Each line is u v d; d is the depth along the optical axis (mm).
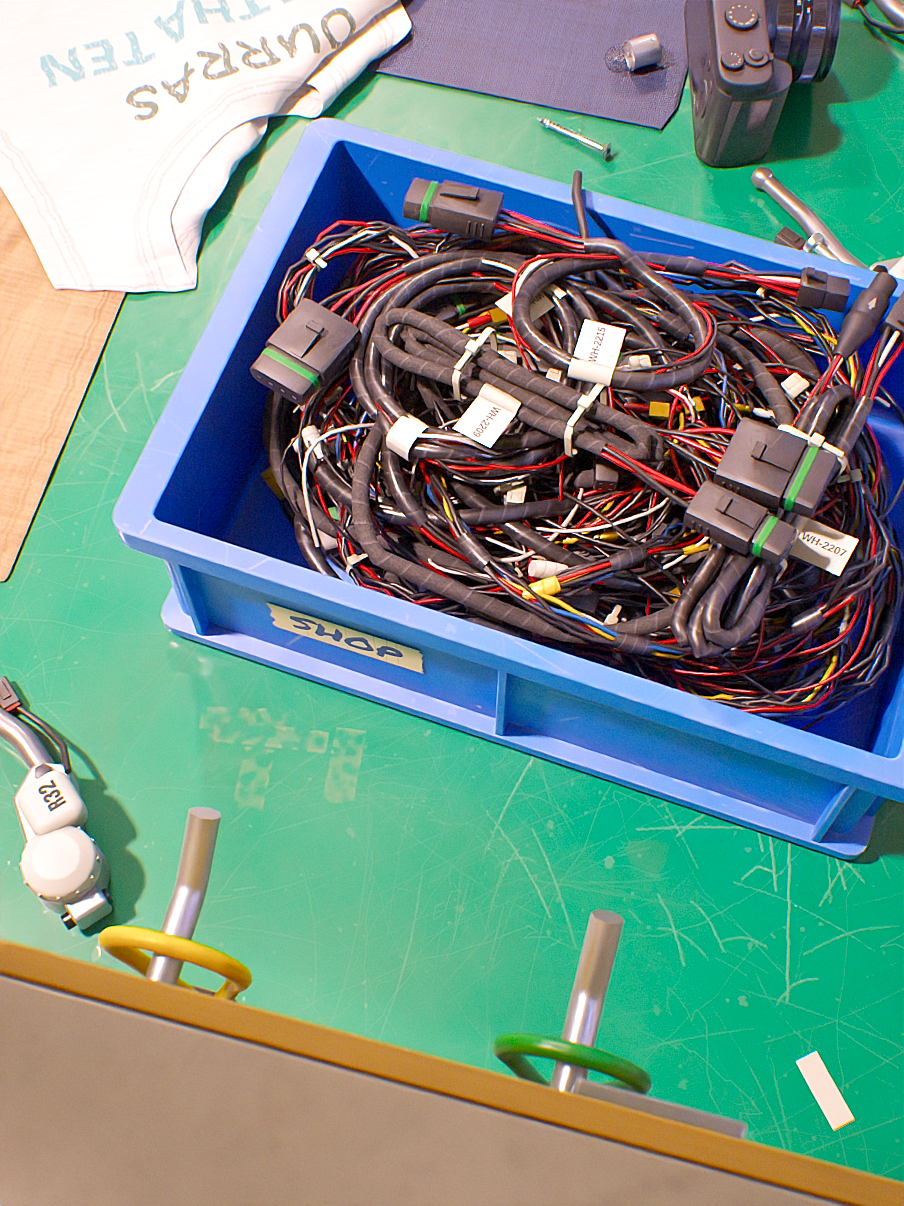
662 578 679
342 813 732
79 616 773
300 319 687
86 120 895
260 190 878
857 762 631
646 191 877
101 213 867
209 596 726
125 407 822
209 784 738
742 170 882
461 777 739
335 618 697
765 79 826
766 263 733
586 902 715
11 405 820
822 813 699
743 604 642
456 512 670
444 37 920
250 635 752
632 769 725
